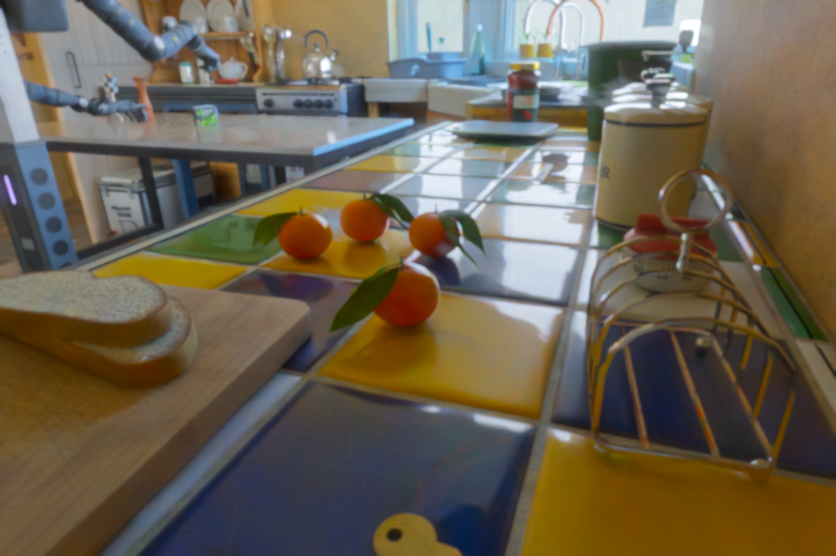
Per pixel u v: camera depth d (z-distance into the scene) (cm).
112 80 235.0
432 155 96.6
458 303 39.2
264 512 21.6
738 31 78.7
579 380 29.8
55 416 24.3
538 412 27.4
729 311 37.3
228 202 356.7
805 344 33.0
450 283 42.7
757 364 31.0
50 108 413.3
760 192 55.9
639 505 21.6
